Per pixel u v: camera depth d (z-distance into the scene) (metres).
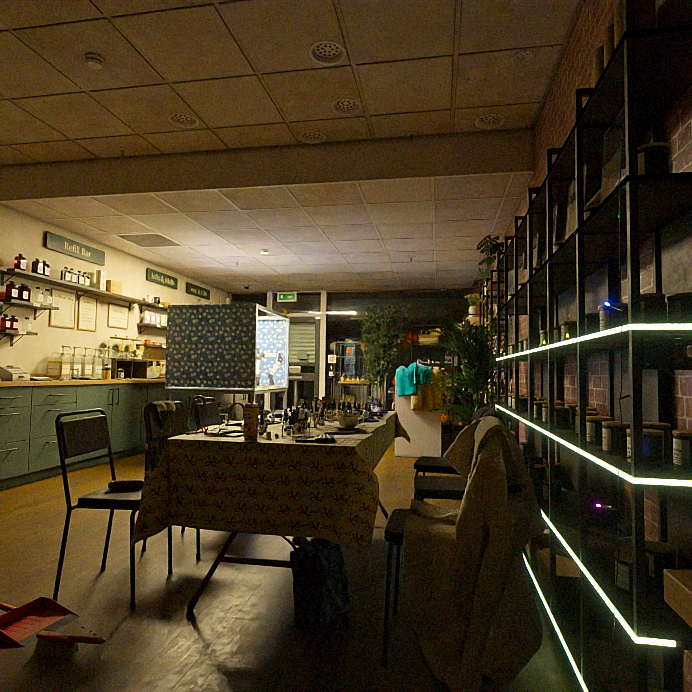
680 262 1.404
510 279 3.650
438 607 1.657
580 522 1.541
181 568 2.547
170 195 4.324
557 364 2.827
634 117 1.164
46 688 1.577
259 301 17.971
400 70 3.013
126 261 6.457
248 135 3.871
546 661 1.766
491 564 1.547
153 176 4.244
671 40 1.177
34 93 3.322
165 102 3.411
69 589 2.287
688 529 1.353
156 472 1.969
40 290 5.065
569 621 1.863
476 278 7.893
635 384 1.130
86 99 3.387
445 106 3.411
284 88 3.222
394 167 3.870
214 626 1.974
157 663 1.720
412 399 5.954
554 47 2.781
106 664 1.710
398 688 1.602
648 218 1.425
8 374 4.291
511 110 3.450
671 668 1.498
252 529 1.925
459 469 2.081
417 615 1.712
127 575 2.451
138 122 3.692
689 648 1.081
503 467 1.640
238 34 2.711
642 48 1.214
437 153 3.816
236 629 1.954
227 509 1.947
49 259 5.180
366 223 5.053
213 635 1.907
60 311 5.323
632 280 1.144
